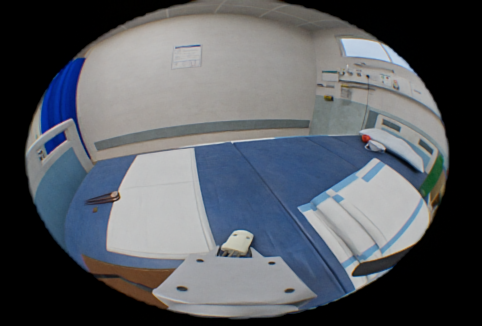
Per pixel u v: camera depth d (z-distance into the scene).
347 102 1.177
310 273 0.096
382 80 0.473
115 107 1.050
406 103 0.368
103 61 0.459
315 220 0.211
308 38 0.835
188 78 1.141
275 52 1.071
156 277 0.080
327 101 1.486
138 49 0.599
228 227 0.212
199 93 1.304
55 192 0.117
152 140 1.502
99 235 0.123
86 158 0.376
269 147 0.518
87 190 0.241
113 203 0.227
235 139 1.828
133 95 1.054
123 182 0.302
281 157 0.447
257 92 1.458
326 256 0.125
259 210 0.250
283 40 0.905
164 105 1.276
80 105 0.740
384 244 0.063
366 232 0.117
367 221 0.133
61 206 0.122
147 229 0.181
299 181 0.330
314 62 1.220
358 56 0.503
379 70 0.418
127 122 1.238
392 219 0.097
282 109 1.696
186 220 0.217
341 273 0.068
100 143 1.215
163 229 0.189
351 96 1.071
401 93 0.345
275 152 0.480
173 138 1.575
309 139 0.623
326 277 0.073
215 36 0.769
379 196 0.158
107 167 0.372
